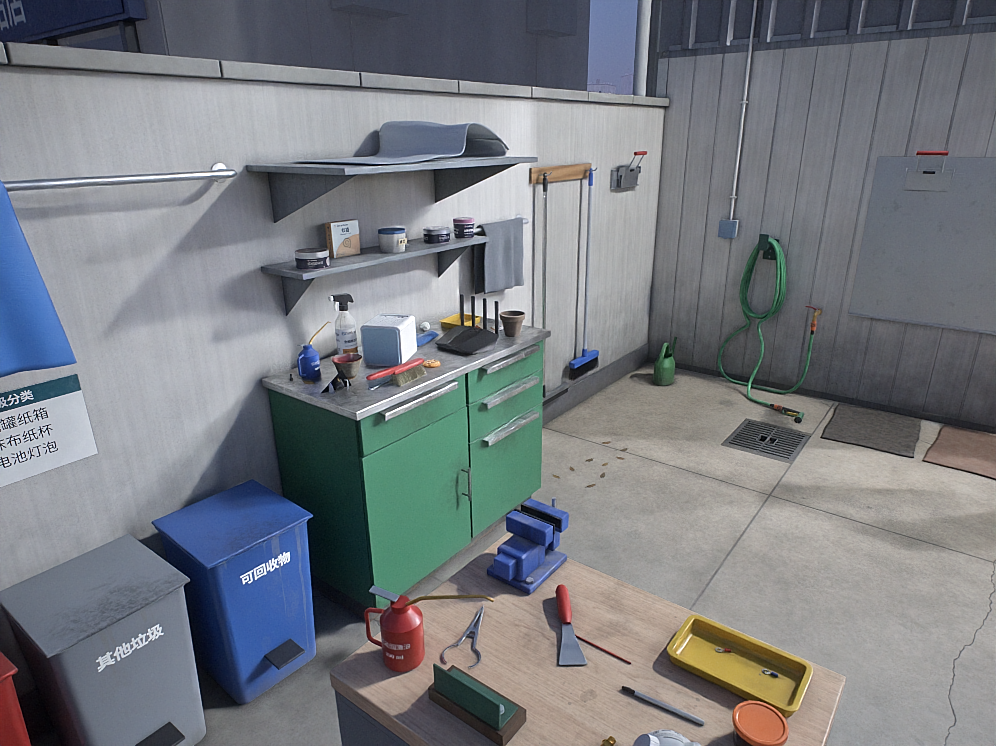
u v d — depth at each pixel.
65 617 1.652
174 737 1.814
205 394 2.210
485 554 1.390
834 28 3.805
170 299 2.047
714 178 4.468
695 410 4.281
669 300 4.930
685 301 4.854
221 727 2.017
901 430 3.946
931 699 2.090
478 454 2.689
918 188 3.742
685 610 1.221
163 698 1.828
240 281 2.226
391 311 2.829
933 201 3.753
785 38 3.960
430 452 2.433
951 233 3.745
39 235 1.731
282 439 2.429
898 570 2.704
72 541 1.963
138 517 2.112
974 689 2.125
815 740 0.957
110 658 1.669
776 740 0.907
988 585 2.609
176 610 1.792
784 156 4.163
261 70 2.097
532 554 1.284
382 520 2.298
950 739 1.952
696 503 3.208
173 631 1.801
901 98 3.708
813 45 3.892
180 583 1.775
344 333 2.436
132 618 1.692
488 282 3.162
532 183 3.434
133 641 1.710
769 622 2.425
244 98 2.102
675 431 3.983
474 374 2.551
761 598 2.550
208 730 2.008
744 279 4.424
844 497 3.246
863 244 4.032
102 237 1.854
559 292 3.918
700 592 2.587
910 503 3.188
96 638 1.627
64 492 1.915
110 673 1.680
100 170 1.814
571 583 1.297
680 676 1.073
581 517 3.101
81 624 1.627
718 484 3.379
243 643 2.021
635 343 4.965
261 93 2.145
